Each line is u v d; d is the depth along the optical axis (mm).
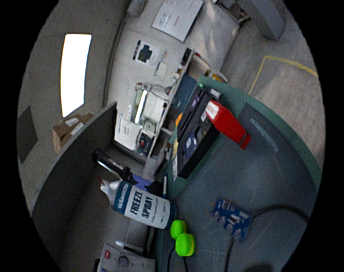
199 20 1302
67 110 972
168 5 1166
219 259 56
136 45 1634
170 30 1463
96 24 759
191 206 159
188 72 1878
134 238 292
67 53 524
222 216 86
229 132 92
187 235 112
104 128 447
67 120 278
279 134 52
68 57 582
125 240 294
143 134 2028
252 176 74
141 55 1744
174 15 1288
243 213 62
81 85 1162
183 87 1495
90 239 194
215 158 151
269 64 518
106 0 553
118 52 1682
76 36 523
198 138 234
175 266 102
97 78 1592
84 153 300
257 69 720
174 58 1762
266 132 70
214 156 155
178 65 1826
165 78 1974
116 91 2135
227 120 87
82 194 304
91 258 131
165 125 2503
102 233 254
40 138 377
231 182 101
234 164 107
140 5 1077
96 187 383
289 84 281
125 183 183
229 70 1384
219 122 88
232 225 67
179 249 98
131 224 334
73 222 181
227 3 806
